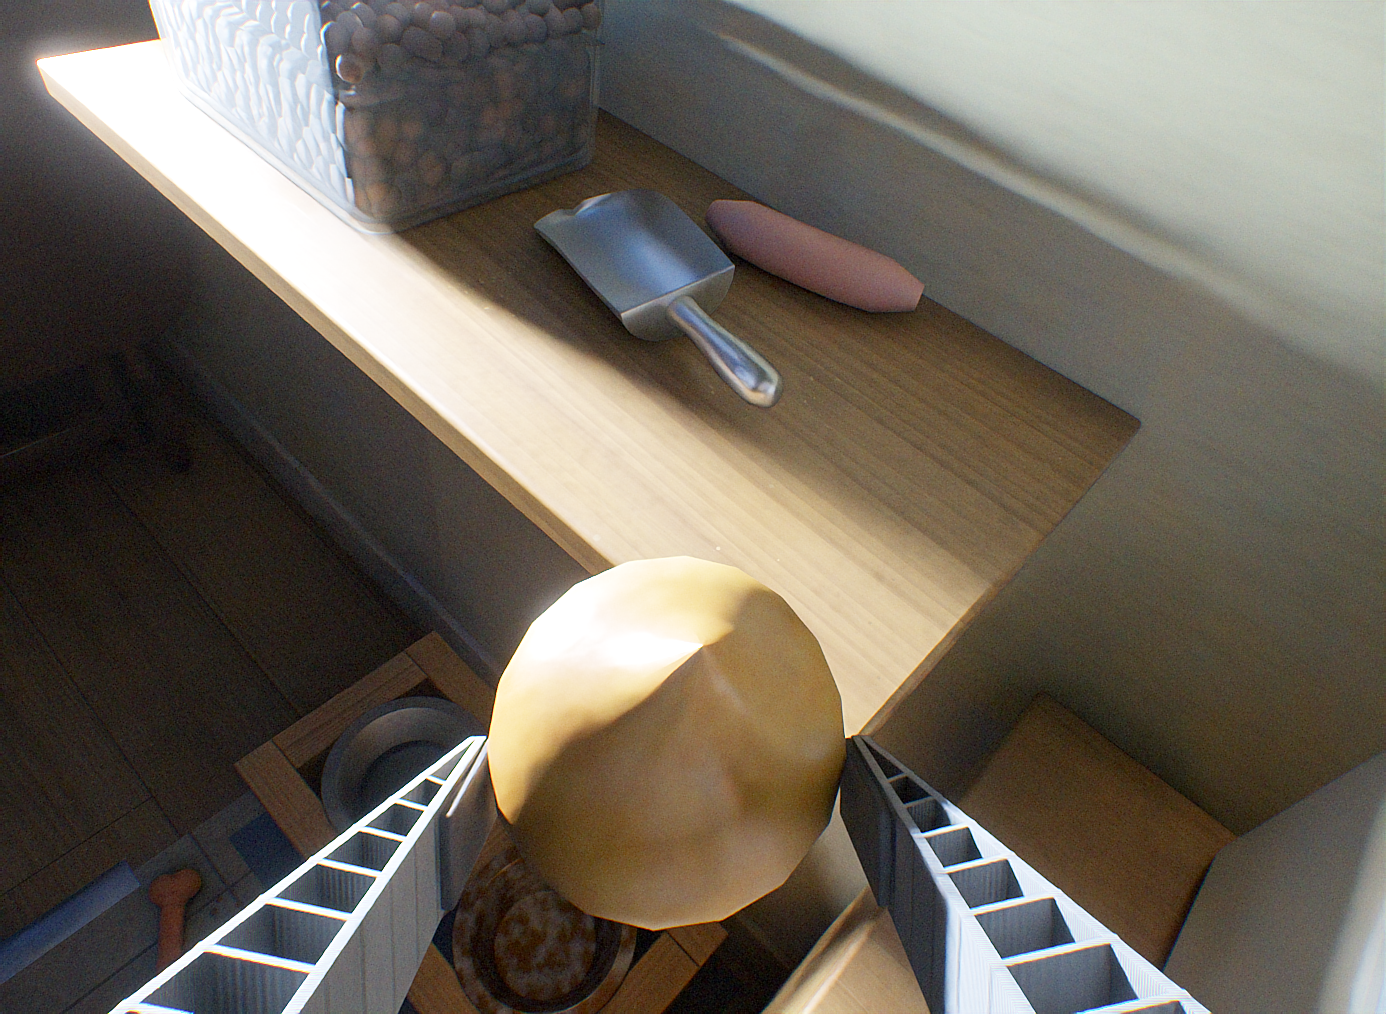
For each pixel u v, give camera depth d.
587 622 0.147
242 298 1.170
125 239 1.086
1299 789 0.428
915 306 0.401
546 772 0.135
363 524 1.302
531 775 0.136
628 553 0.294
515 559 0.966
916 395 0.377
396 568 1.268
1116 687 0.475
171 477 1.444
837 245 0.399
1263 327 0.338
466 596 1.141
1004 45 0.352
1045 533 0.333
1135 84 0.327
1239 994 0.302
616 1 0.478
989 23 0.351
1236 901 0.357
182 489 1.430
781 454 0.339
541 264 0.402
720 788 0.133
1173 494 0.397
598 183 0.461
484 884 0.876
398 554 1.255
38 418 1.488
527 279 0.393
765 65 0.433
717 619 0.145
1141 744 0.483
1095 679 0.482
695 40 0.454
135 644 1.234
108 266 1.090
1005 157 0.374
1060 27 0.334
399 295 0.371
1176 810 0.449
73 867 1.032
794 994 0.515
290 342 1.124
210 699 1.195
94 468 1.433
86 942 0.983
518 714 0.142
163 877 1.009
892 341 0.402
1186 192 0.333
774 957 0.989
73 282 1.071
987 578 0.310
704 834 0.132
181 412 1.544
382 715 0.981
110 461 1.448
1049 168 0.363
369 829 0.122
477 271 0.391
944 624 0.293
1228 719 0.436
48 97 0.939
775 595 0.162
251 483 1.459
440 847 0.130
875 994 0.369
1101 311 0.378
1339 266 0.311
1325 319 0.322
